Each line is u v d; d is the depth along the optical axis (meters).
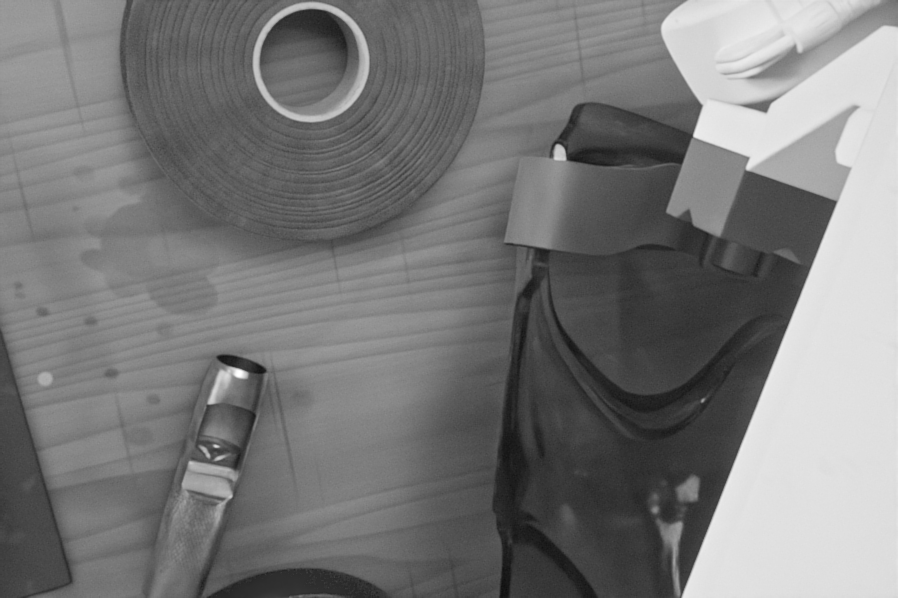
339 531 0.594
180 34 0.498
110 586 0.572
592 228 0.448
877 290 0.117
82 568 0.567
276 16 0.506
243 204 0.520
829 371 0.120
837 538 0.113
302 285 0.562
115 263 0.539
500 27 0.558
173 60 0.500
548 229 0.441
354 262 0.566
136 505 0.566
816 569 0.115
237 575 0.586
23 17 0.508
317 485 0.586
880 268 0.117
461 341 0.588
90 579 0.569
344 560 0.598
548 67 0.568
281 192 0.523
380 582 0.606
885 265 0.117
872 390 0.114
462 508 0.608
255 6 0.503
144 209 0.537
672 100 0.586
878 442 0.112
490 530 0.614
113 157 0.529
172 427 0.562
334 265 0.564
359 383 0.580
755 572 0.122
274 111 0.514
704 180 0.166
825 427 0.118
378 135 0.527
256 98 0.511
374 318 0.574
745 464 0.128
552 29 0.564
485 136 0.568
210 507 0.548
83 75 0.519
